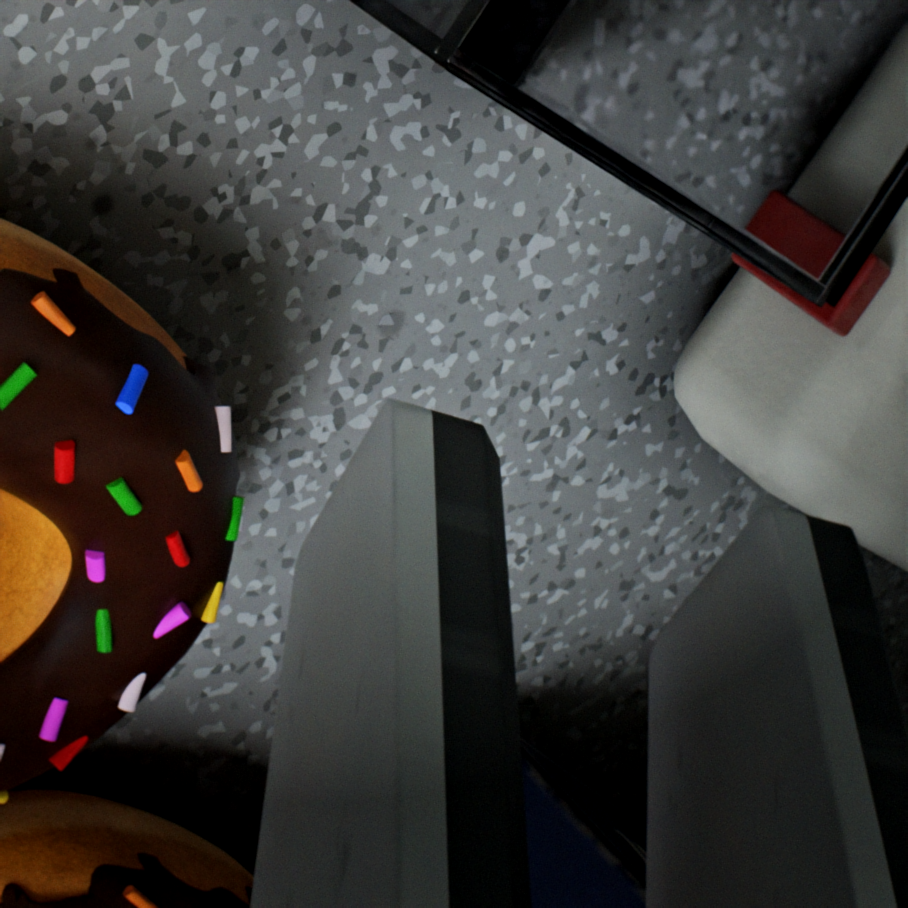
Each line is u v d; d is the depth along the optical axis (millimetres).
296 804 129
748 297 336
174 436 260
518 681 376
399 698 116
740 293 339
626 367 357
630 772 406
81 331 253
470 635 123
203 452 265
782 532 143
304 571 148
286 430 324
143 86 287
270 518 330
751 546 146
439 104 315
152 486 259
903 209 323
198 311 307
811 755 126
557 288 342
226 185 301
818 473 319
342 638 132
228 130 297
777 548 141
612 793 406
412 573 126
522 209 331
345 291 319
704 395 335
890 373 317
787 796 127
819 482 320
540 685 380
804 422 319
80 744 278
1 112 278
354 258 318
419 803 110
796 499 324
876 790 123
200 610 281
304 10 296
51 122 282
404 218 320
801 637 133
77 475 254
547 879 338
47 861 299
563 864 338
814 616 136
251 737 347
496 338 339
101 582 270
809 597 137
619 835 359
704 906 132
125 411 254
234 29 291
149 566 269
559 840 342
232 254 306
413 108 312
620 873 331
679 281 356
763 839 128
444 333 333
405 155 315
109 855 305
